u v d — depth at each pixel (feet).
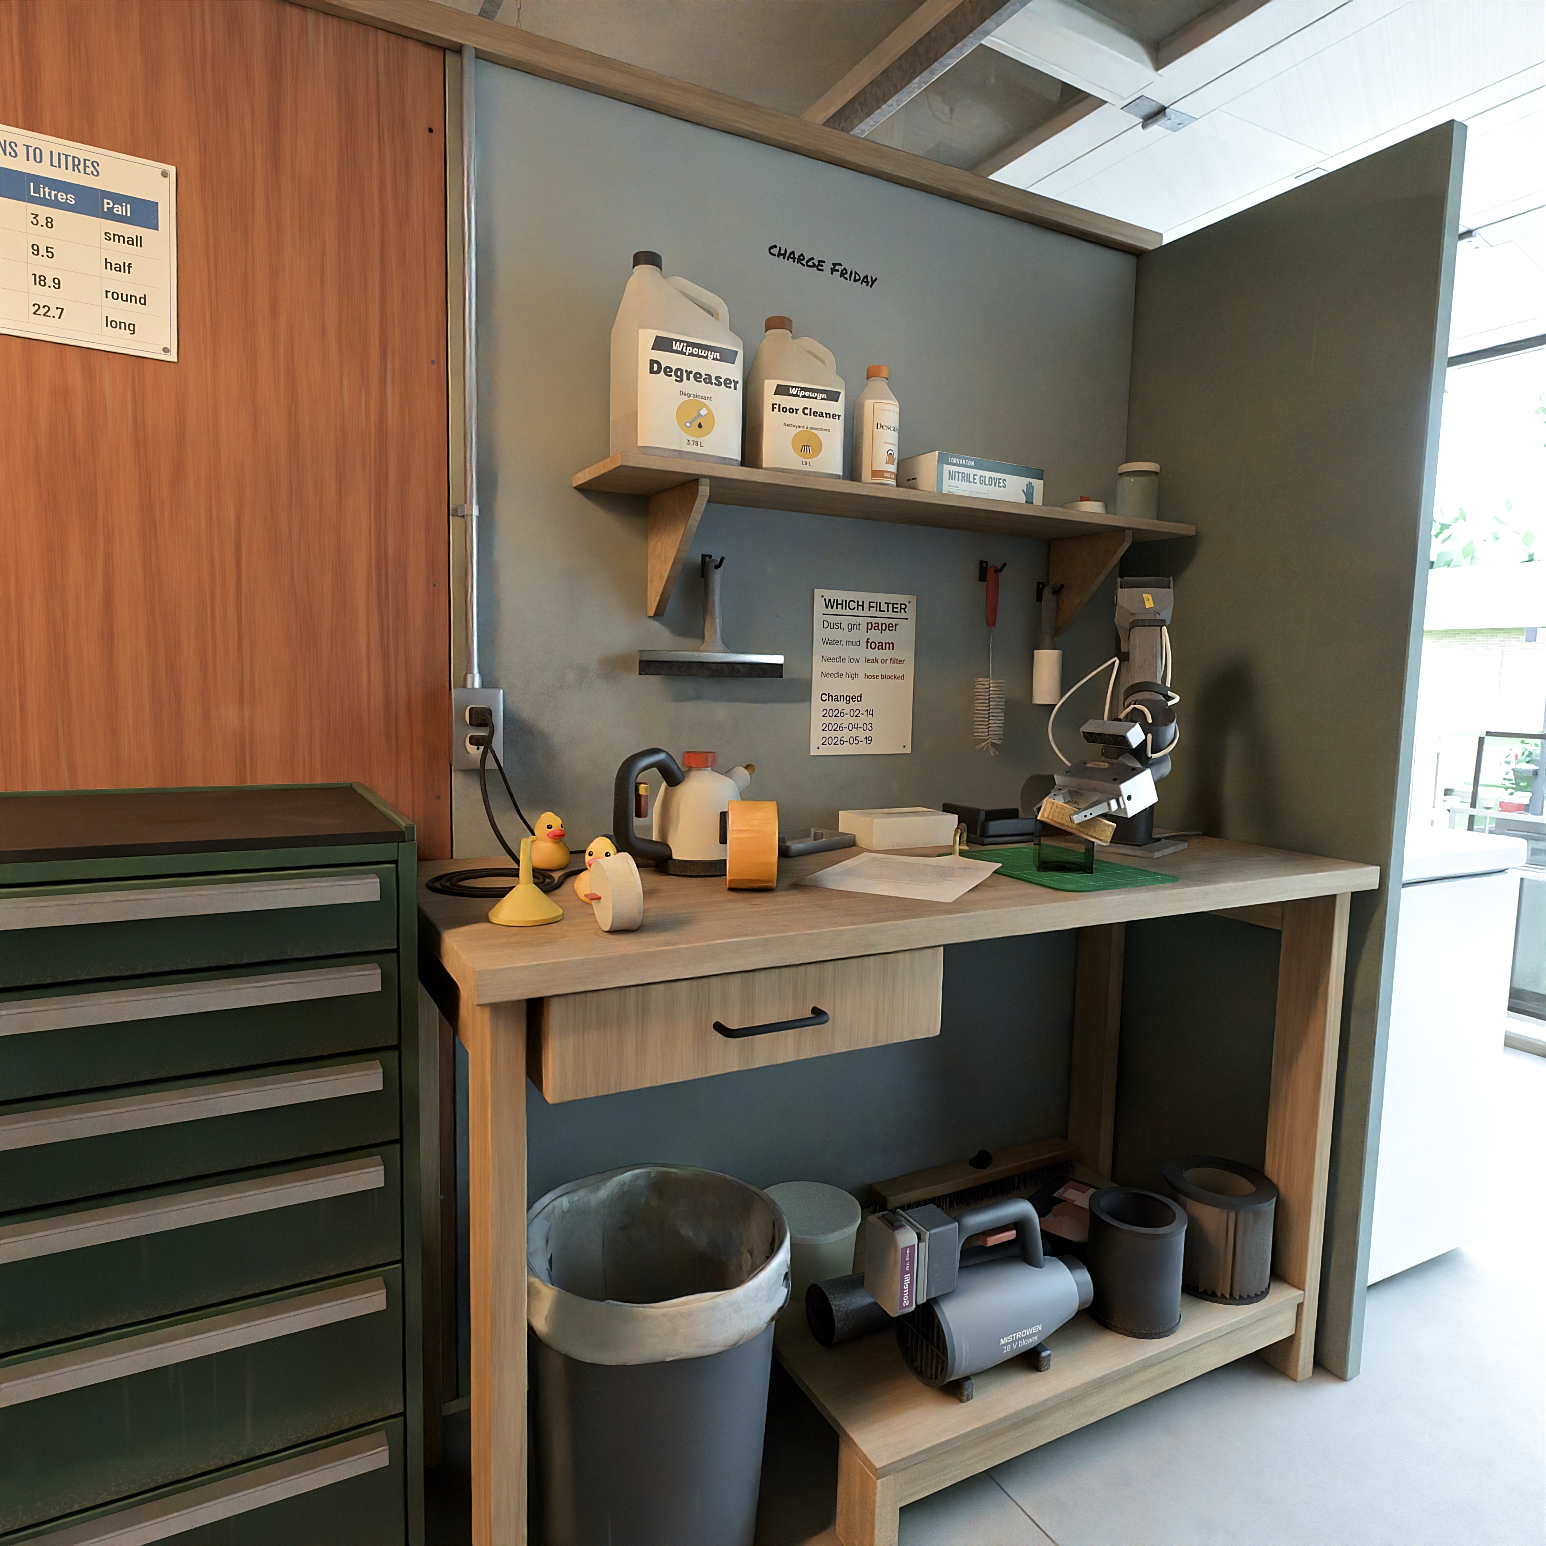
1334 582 5.509
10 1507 3.083
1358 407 5.368
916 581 6.032
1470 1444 5.148
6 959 2.942
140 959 3.099
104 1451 3.187
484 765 4.378
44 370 3.999
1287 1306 5.455
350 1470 3.467
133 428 4.153
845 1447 4.426
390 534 4.649
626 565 5.187
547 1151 5.303
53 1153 3.044
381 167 4.483
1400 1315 6.195
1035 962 6.785
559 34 8.692
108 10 3.981
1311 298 5.576
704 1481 4.016
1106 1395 4.891
